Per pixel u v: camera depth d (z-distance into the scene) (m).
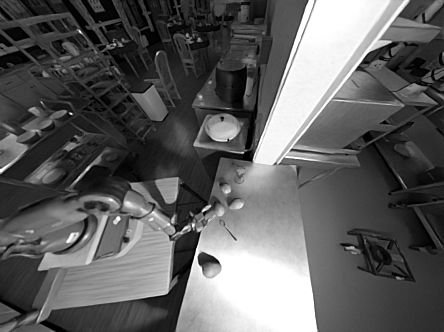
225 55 1.945
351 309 0.948
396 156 1.557
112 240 0.411
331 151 0.744
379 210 1.370
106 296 0.404
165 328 0.924
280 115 0.401
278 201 0.601
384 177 1.600
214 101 1.171
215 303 0.408
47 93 2.741
